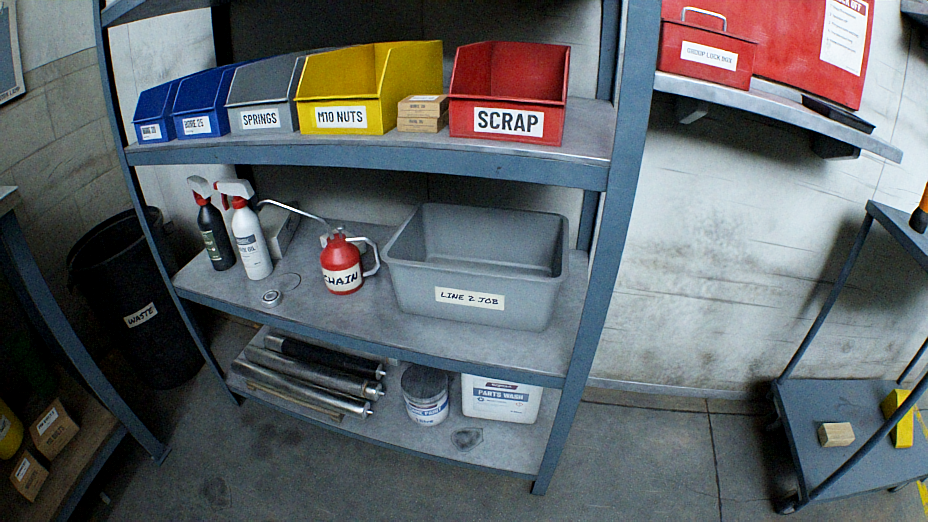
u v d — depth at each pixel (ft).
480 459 2.861
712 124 2.296
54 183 2.743
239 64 2.218
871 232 2.237
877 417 2.349
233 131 1.776
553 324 2.372
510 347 2.216
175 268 3.499
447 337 2.277
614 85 2.262
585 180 1.442
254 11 2.503
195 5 2.050
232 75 1.761
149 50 2.848
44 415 1.872
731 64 1.651
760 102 1.593
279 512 2.636
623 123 1.274
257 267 2.627
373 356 3.548
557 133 1.448
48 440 1.731
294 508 2.695
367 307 2.479
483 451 2.923
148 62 2.934
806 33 1.680
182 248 4.428
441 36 2.422
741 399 3.585
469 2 2.249
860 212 2.200
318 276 2.741
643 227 2.859
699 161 2.466
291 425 3.417
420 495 2.933
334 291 2.555
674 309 3.188
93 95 3.024
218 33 2.595
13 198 1.253
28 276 1.487
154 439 2.734
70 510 1.548
